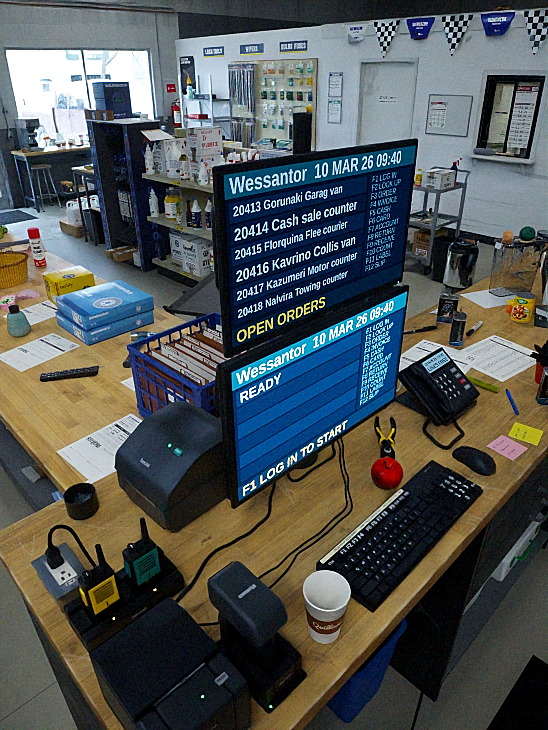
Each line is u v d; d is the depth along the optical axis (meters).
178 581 0.958
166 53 9.012
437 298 4.745
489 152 5.737
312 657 0.863
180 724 0.652
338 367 1.142
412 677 1.720
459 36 5.608
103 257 5.905
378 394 1.318
